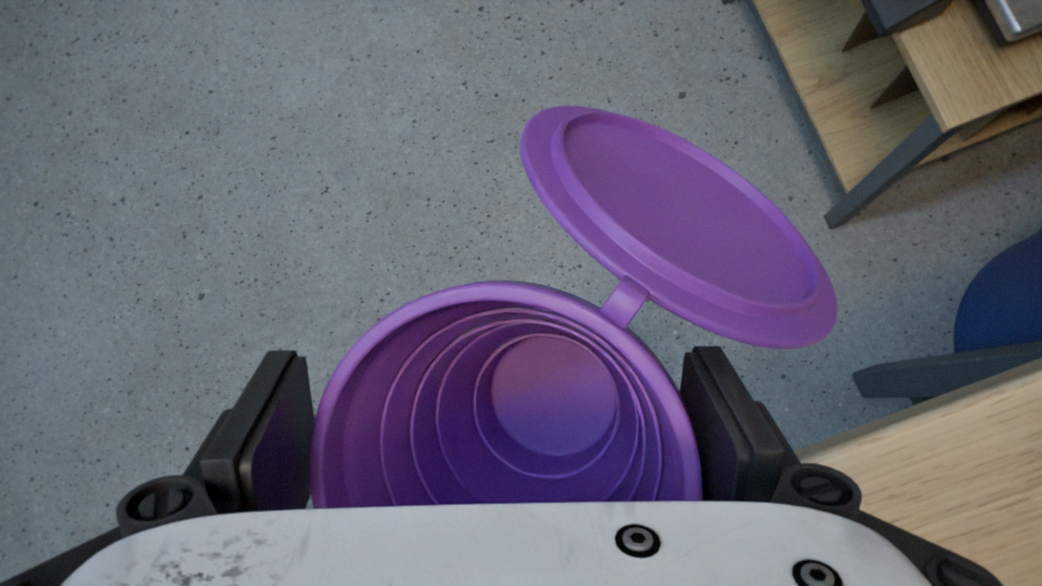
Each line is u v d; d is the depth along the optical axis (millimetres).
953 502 248
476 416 206
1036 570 242
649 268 139
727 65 1162
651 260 138
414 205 1203
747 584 75
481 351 197
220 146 1268
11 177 1318
